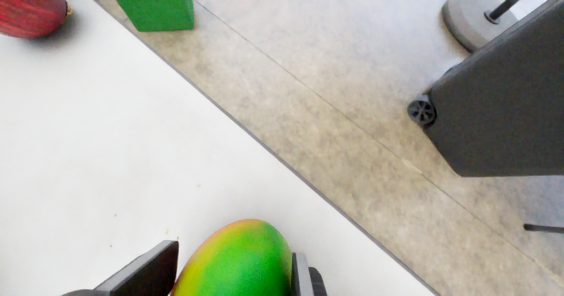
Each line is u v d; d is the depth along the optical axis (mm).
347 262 154
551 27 542
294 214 162
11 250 131
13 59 179
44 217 140
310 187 172
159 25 1040
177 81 192
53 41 191
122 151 162
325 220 163
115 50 196
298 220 160
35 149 155
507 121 711
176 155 167
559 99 582
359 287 149
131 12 948
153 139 169
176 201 154
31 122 162
